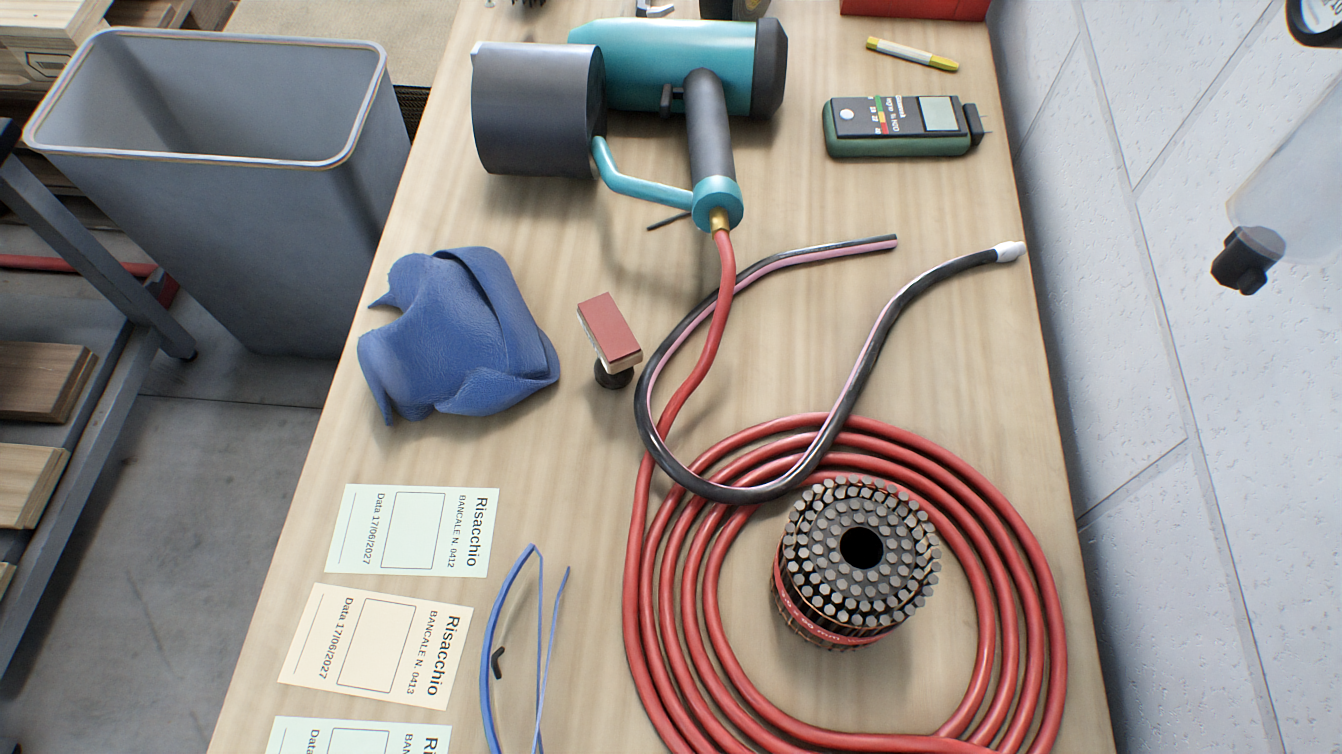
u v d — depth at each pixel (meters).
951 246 0.715
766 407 0.635
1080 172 0.664
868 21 0.872
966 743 0.478
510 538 0.583
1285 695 0.397
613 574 0.569
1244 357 0.446
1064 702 0.516
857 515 0.494
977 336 0.667
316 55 1.284
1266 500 0.421
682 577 0.560
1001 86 0.867
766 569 0.570
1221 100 0.484
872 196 0.745
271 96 1.364
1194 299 0.496
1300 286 0.408
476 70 0.666
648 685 0.521
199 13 1.720
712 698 0.527
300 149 1.465
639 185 0.631
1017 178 0.802
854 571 0.477
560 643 0.545
